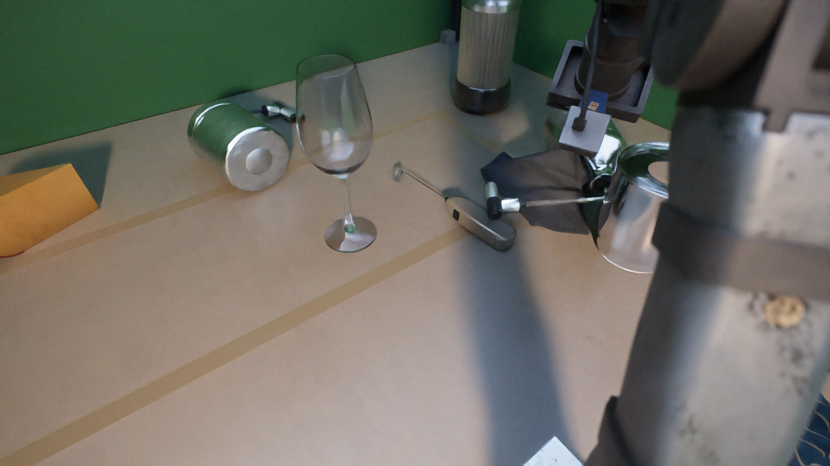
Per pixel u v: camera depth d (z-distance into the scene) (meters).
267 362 0.437
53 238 0.565
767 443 0.152
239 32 0.818
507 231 0.551
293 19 0.864
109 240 0.564
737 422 0.152
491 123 0.804
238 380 0.423
